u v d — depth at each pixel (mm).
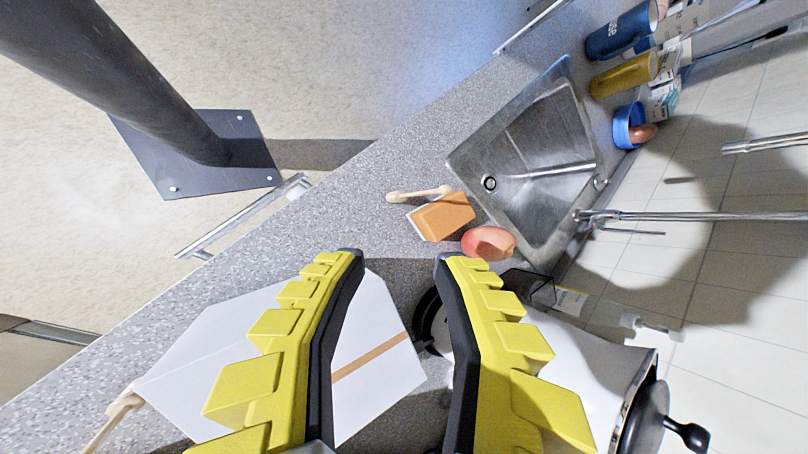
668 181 530
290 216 214
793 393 236
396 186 272
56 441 154
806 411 225
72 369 154
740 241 362
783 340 265
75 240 699
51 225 672
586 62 485
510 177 664
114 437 169
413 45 1235
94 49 269
